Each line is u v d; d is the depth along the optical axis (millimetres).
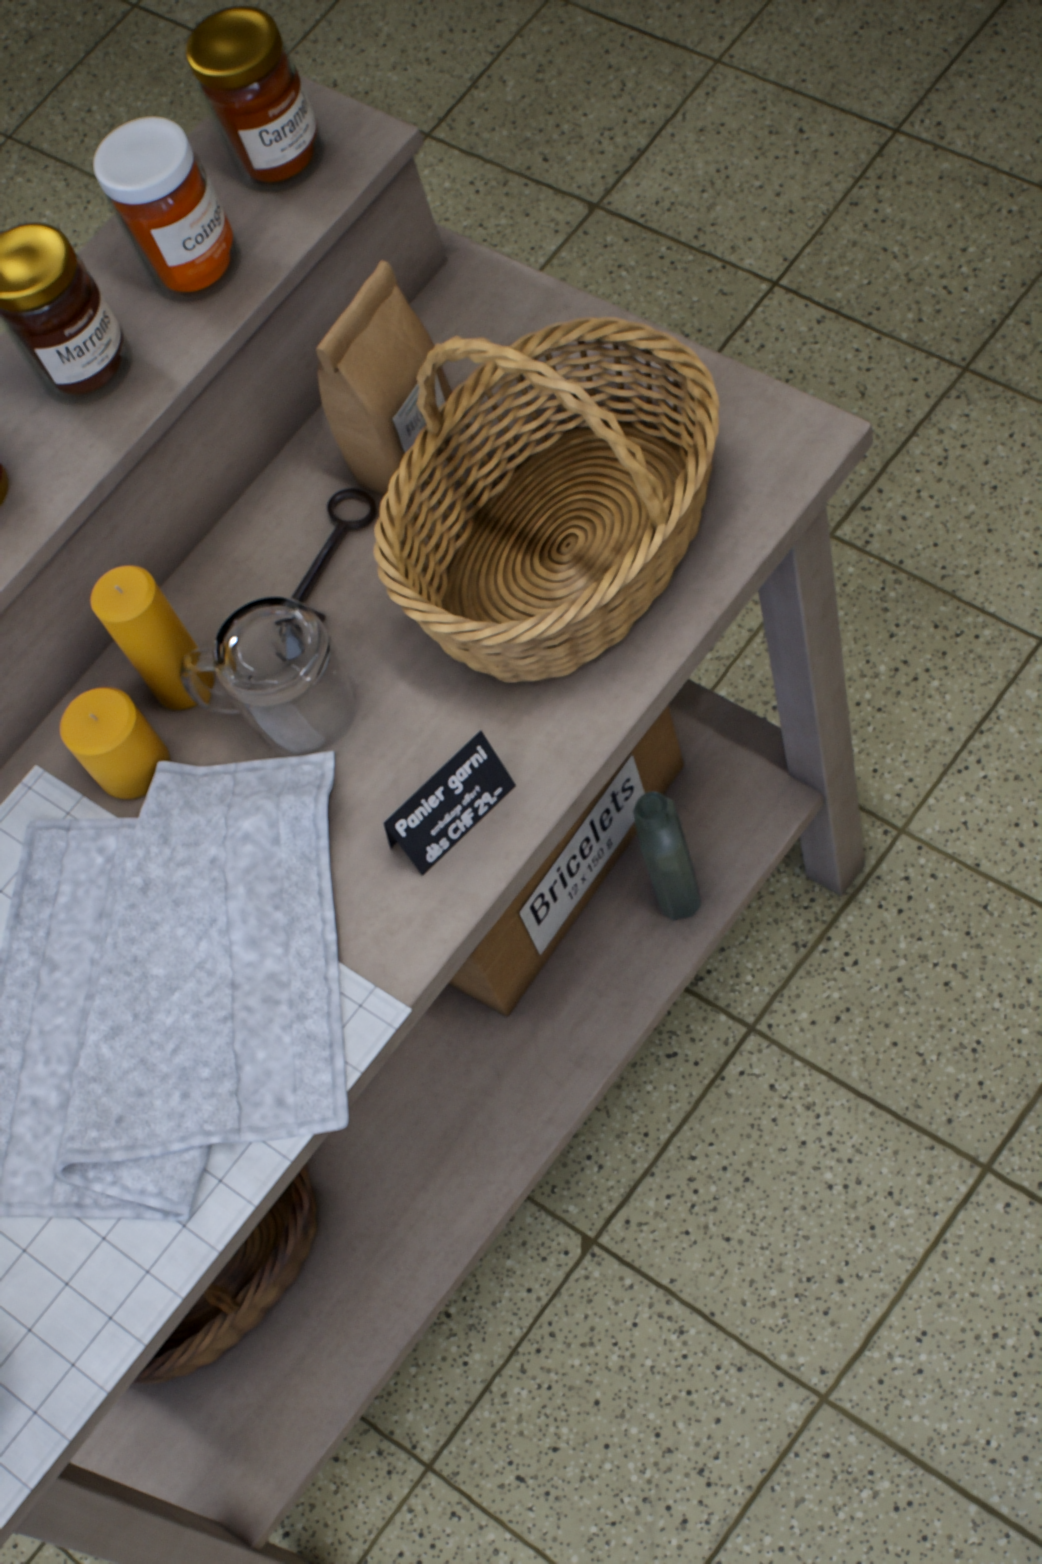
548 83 2790
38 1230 1390
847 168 2633
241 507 1611
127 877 1466
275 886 1448
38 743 1555
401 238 1611
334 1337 1870
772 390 1563
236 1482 1832
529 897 1875
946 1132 2093
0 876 1511
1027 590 2333
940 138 2625
